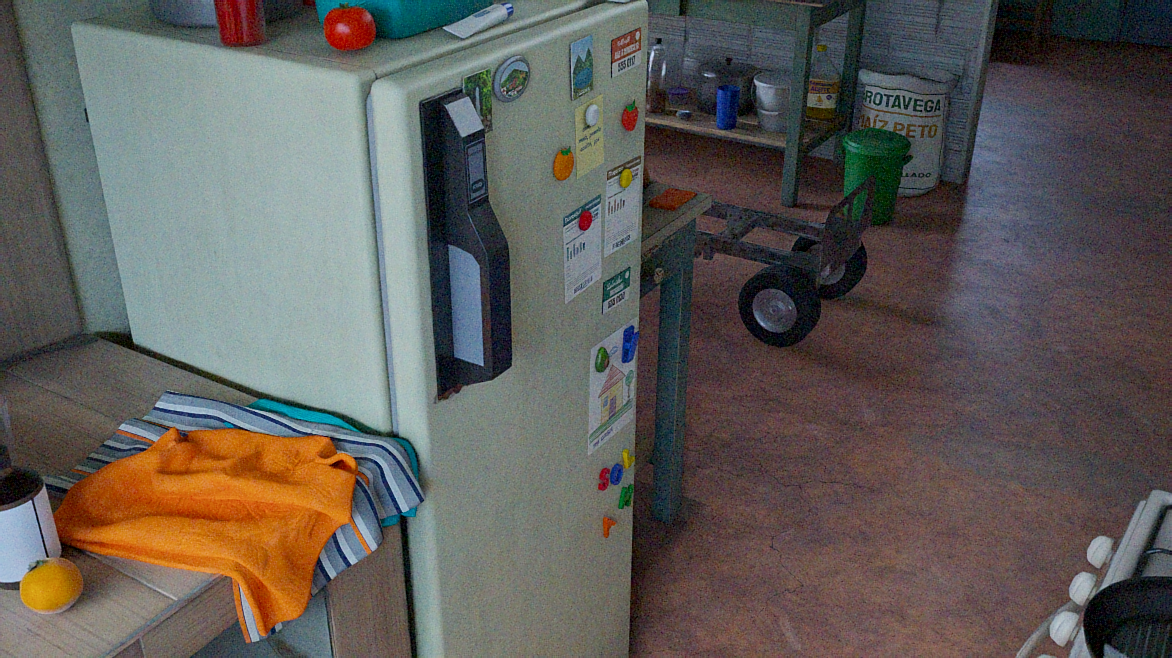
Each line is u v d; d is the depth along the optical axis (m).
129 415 1.545
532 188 1.560
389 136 1.311
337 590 1.445
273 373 1.606
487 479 1.652
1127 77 6.521
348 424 1.514
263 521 1.314
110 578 1.248
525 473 1.744
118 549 1.282
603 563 2.078
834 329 3.743
